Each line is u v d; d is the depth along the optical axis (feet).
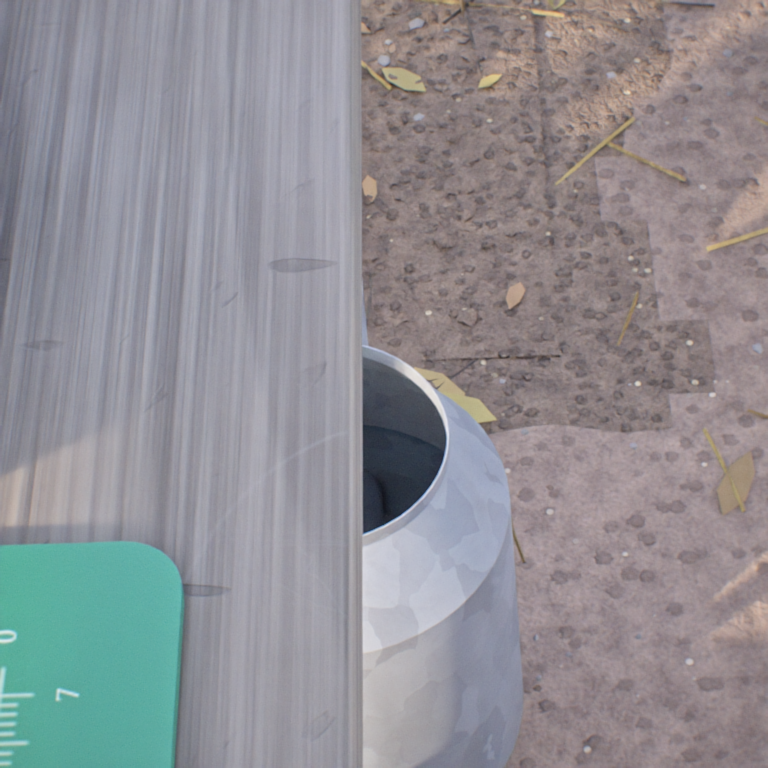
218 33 1.087
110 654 0.836
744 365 4.384
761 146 4.795
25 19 1.101
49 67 1.076
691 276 4.551
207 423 0.922
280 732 0.821
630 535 4.120
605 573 4.065
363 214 4.707
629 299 4.514
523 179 4.745
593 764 3.803
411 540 3.291
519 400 4.348
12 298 0.975
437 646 3.368
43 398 0.936
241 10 1.098
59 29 1.095
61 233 1.000
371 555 3.267
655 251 4.603
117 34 1.090
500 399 4.352
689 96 4.912
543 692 3.903
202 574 0.871
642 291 4.527
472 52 4.985
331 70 1.065
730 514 4.142
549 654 3.955
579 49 5.023
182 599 0.855
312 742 0.818
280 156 1.027
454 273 4.577
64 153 1.035
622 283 4.544
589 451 4.258
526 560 4.094
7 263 0.990
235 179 1.018
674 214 4.672
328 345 0.947
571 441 4.276
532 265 4.579
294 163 1.023
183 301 0.969
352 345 0.953
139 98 1.058
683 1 5.127
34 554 0.869
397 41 5.053
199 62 1.073
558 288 4.540
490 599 3.434
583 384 4.367
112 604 0.851
